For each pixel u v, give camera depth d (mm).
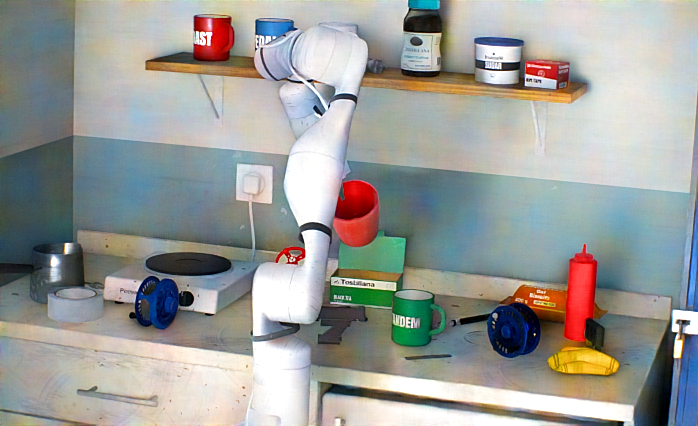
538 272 3312
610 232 3249
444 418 2812
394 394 2902
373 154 3377
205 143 3492
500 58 3106
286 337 2488
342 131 2546
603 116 3210
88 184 3600
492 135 3290
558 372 2854
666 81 3157
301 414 2486
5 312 3095
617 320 3215
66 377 3037
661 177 3196
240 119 3456
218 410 2948
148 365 2976
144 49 3496
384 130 3360
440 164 3336
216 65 3238
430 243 3374
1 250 3314
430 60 3164
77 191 3612
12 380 3077
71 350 3022
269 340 2457
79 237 3613
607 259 3262
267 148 3449
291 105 2942
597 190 3242
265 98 3429
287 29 3256
